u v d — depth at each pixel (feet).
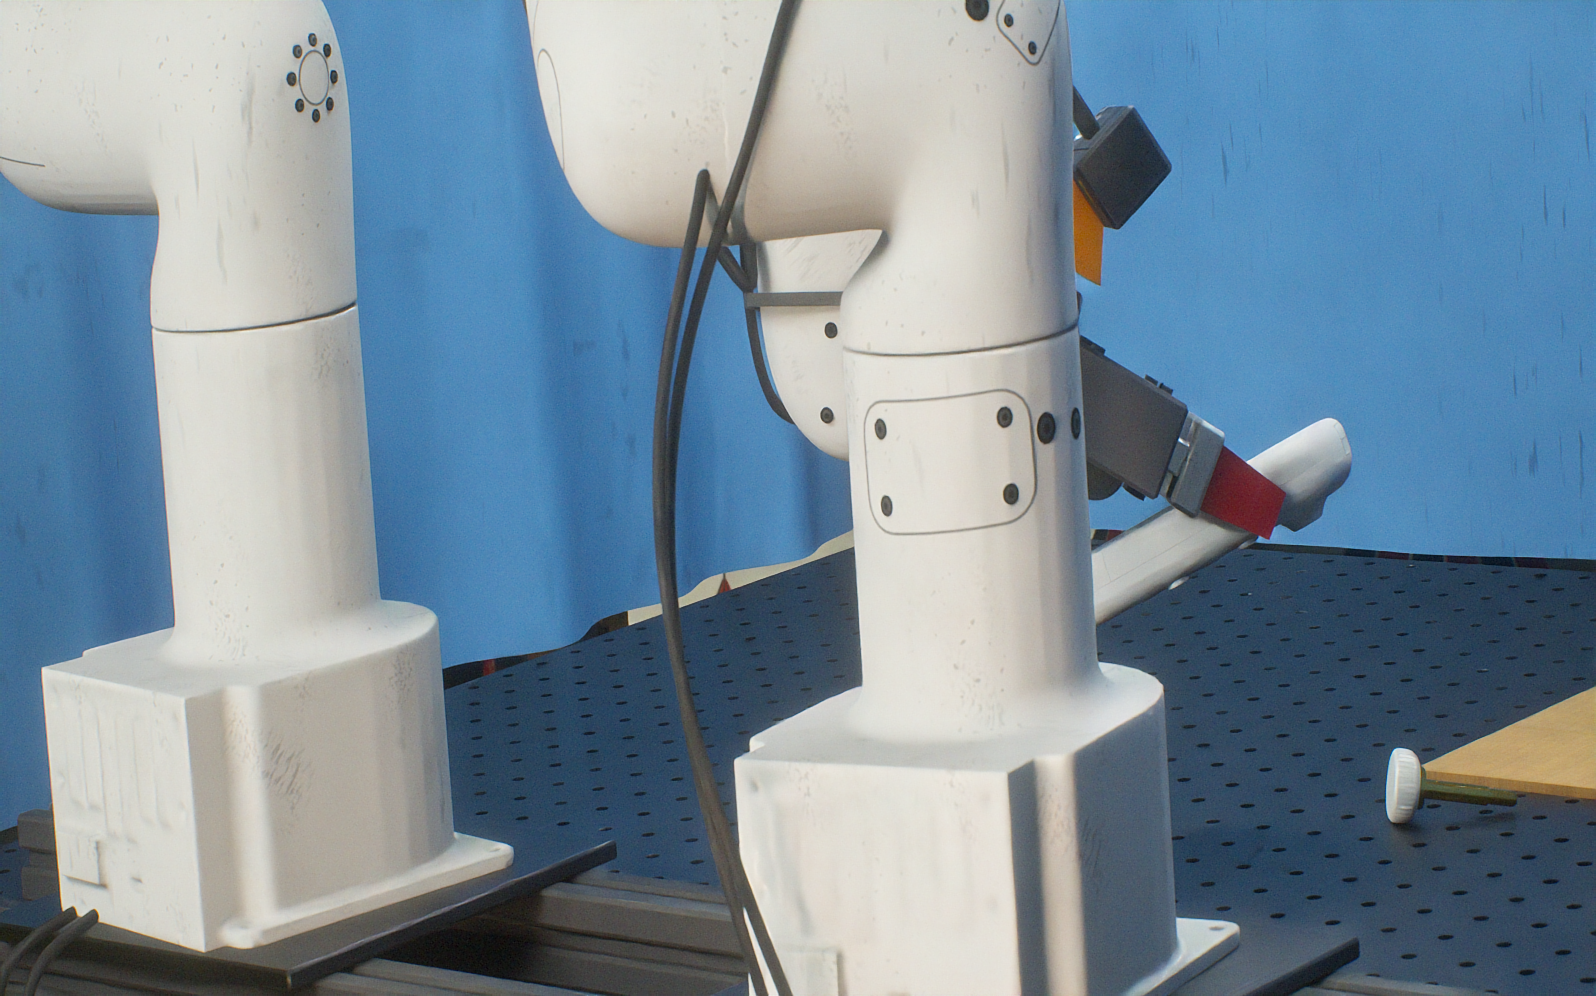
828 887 4.909
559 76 4.916
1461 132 7.590
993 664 4.941
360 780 5.681
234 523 5.690
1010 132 4.884
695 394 8.141
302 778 5.625
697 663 7.524
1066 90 4.948
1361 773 6.404
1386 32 7.657
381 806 5.703
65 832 5.788
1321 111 7.777
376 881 5.703
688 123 4.852
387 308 7.552
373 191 7.517
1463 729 6.580
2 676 6.914
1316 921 5.736
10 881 6.622
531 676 7.562
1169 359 8.068
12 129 5.841
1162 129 8.013
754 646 7.602
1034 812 4.829
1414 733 6.587
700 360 8.146
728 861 4.825
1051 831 4.841
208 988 5.639
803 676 7.351
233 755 5.595
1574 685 6.759
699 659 7.552
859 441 4.988
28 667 6.932
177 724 5.576
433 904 5.687
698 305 4.856
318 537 5.710
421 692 5.758
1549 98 7.493
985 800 4.801
